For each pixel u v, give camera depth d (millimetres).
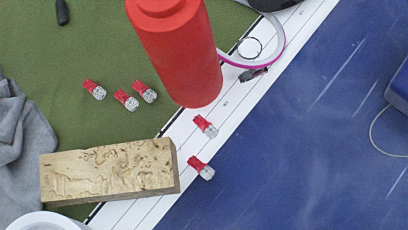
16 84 526
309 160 469
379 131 468
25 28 554
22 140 492
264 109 490
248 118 489
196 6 352
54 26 549
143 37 367
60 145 503
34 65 536
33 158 491
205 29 384
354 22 507
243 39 513
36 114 516
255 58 506
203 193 471
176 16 350
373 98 479
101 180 452
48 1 562
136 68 519
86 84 512
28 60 540
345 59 496
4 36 555
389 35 498
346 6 514
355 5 513
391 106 474
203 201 469
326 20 512
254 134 483
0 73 537
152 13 345
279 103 490
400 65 486
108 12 545
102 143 498
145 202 475
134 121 501
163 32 350
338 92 486
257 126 485
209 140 486
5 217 484
